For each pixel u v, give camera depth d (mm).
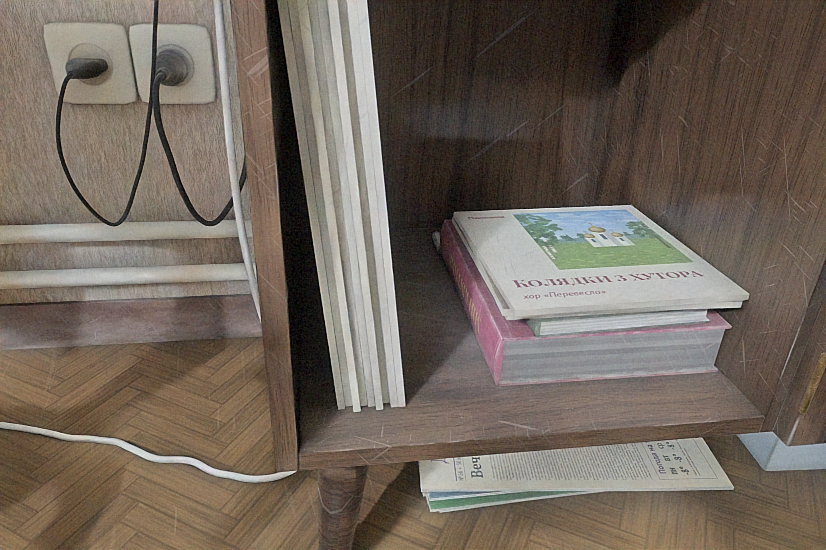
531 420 454
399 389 455
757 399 474
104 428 669
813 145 411
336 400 467
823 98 401
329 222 383
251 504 584
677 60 562
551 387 489
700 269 513
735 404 478
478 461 610
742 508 599
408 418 451
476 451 439
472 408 464
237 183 476
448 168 732
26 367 759
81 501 581
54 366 763
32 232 717
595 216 611
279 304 361
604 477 598
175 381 744
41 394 715
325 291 410
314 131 363
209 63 680
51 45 650
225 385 741
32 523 557
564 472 601
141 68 673
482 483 586
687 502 603
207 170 743
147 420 682
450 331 557
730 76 491
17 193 724
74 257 770
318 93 346
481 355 525
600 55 696
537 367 489
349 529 483
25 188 723
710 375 510
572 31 679
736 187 489
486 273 505
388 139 705
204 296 818
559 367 492
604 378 501
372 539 554
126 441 652
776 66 441
